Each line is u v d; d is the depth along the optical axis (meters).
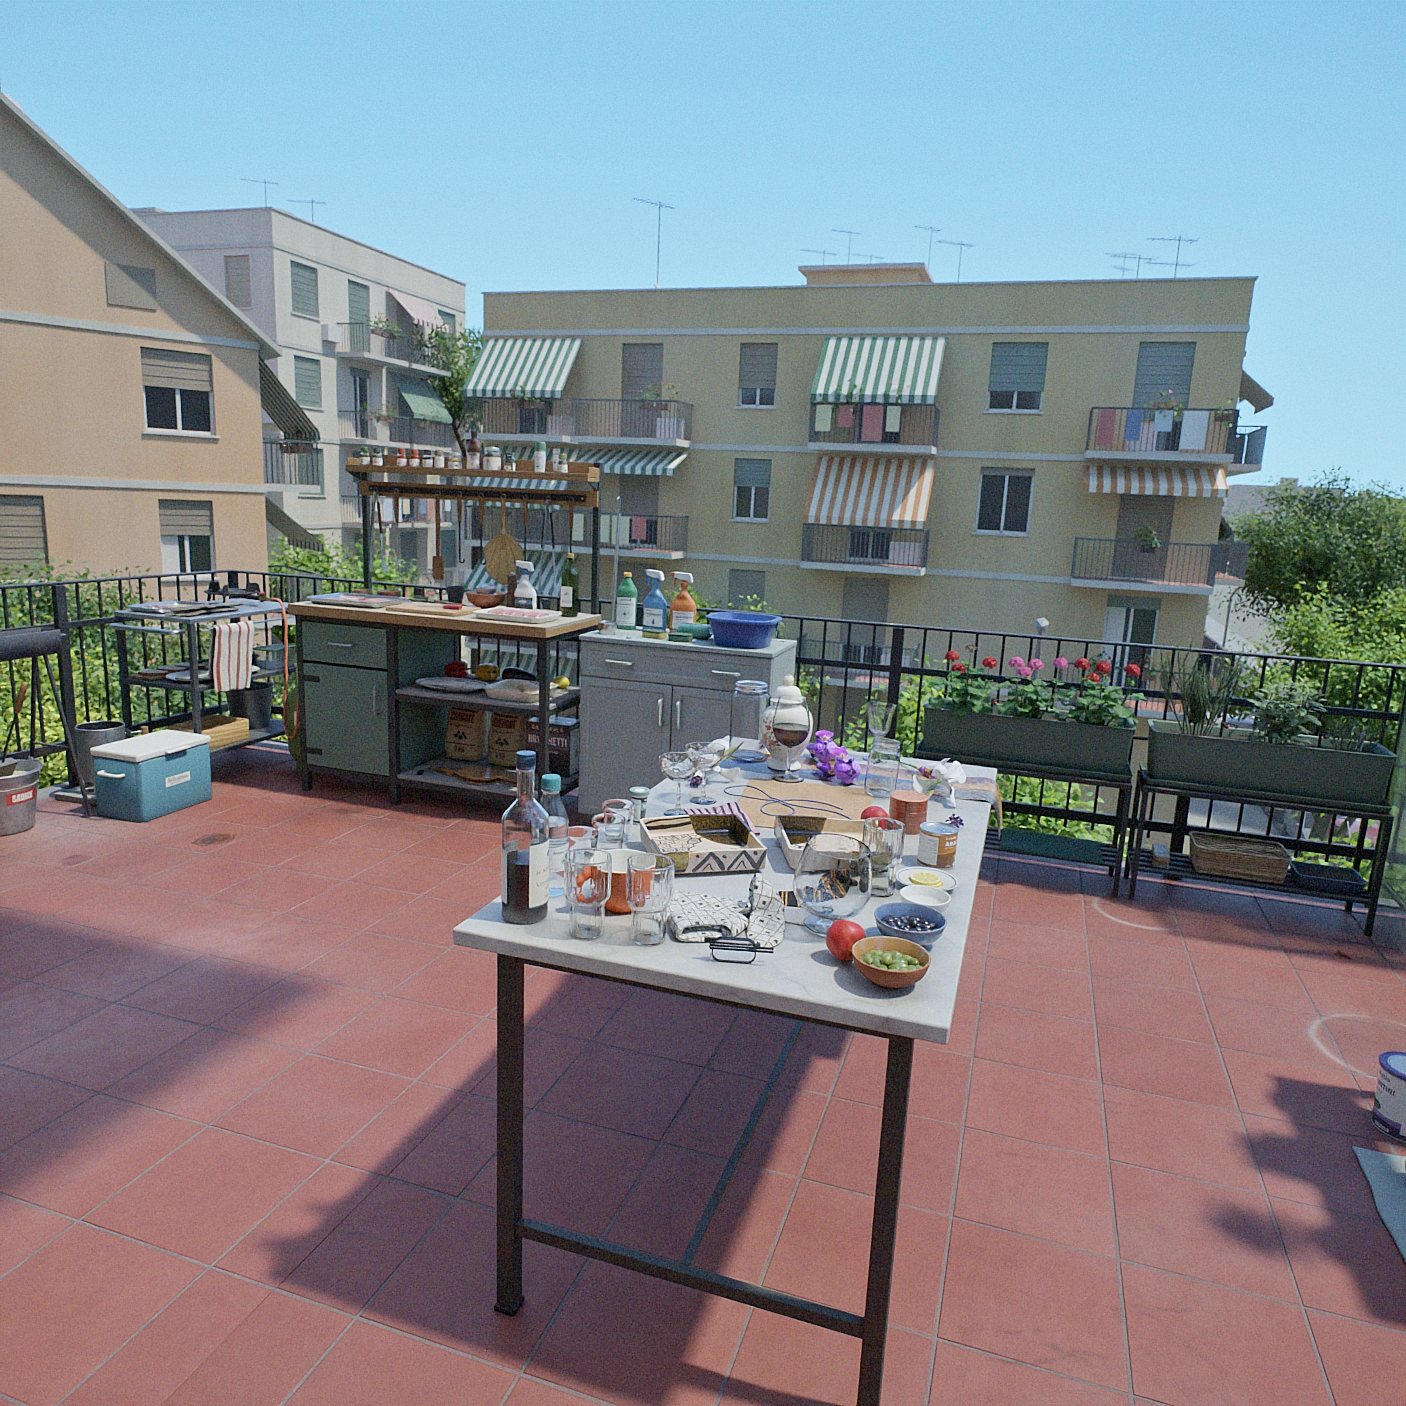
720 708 4.155
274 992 2.888
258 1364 1.677
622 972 1.537
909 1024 1.403
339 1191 2.093
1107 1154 2.332
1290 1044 2.859
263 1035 2.663
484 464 4.611
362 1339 1.735
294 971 3.016
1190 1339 1.815
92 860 3.798
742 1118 2.402
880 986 1.489
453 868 3.883
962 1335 1.801
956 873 1.970
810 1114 2.430
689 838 2.040
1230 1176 2.272
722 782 2.523
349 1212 2.035
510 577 4.643
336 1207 2.047
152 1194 2.060
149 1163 2.151
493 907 1.711
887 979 1.449
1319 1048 2.844
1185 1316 1.867
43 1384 1.622
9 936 3.156
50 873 3.658
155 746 4.301
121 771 4.198
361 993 2.905
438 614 4.388
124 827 4.163
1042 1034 2.851
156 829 4.157
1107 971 3.263
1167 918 3.717
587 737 4.374
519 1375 1.680
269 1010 2.789
